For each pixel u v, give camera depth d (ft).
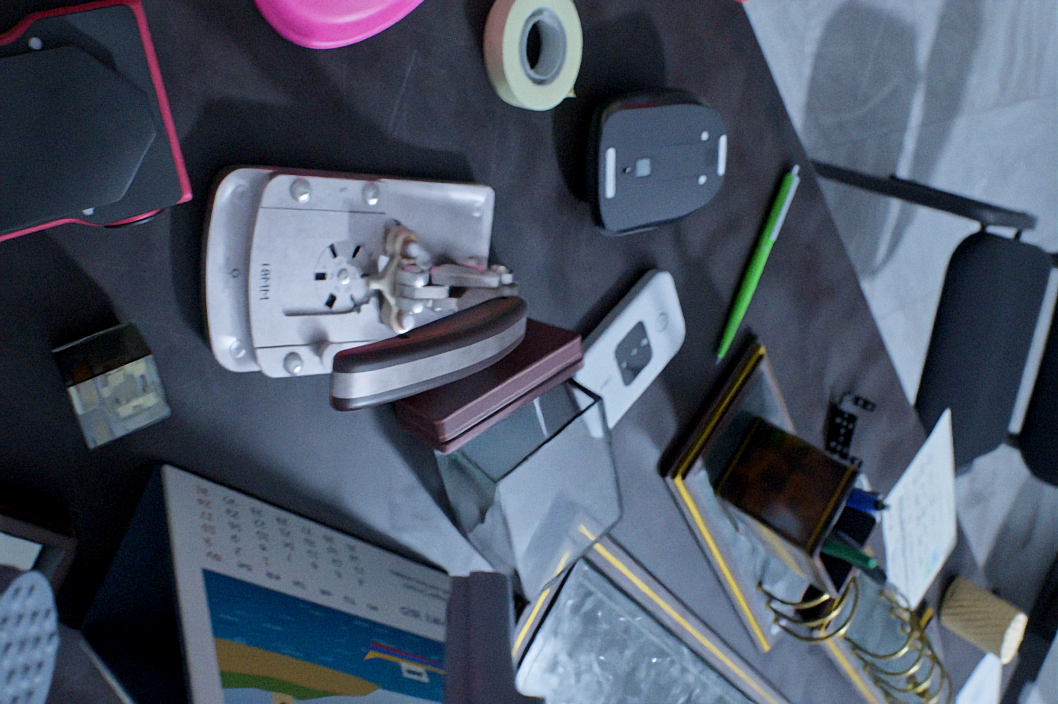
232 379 1.266
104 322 1.129
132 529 1.222
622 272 1.760
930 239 7.852
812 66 5.979
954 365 5.316
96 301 1.115
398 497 1.528
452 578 0.463
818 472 1.940
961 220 8.174
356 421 1.428
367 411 1.437
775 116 1.960
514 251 1.556
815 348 2.347
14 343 1.066
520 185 1.526
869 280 7.303
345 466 1.437
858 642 2.774
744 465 2.063
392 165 1.347
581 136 1.590
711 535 2.150
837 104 6.301
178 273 1.175
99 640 1.205
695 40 1.723
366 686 1.169
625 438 1.907
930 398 5.372
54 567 1.084
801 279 2.210
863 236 7.045
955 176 7.852
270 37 1.173
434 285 1.272
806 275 2.221
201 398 1.242
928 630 3.378
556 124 1.543
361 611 1.306
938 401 5.367
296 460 1.372
